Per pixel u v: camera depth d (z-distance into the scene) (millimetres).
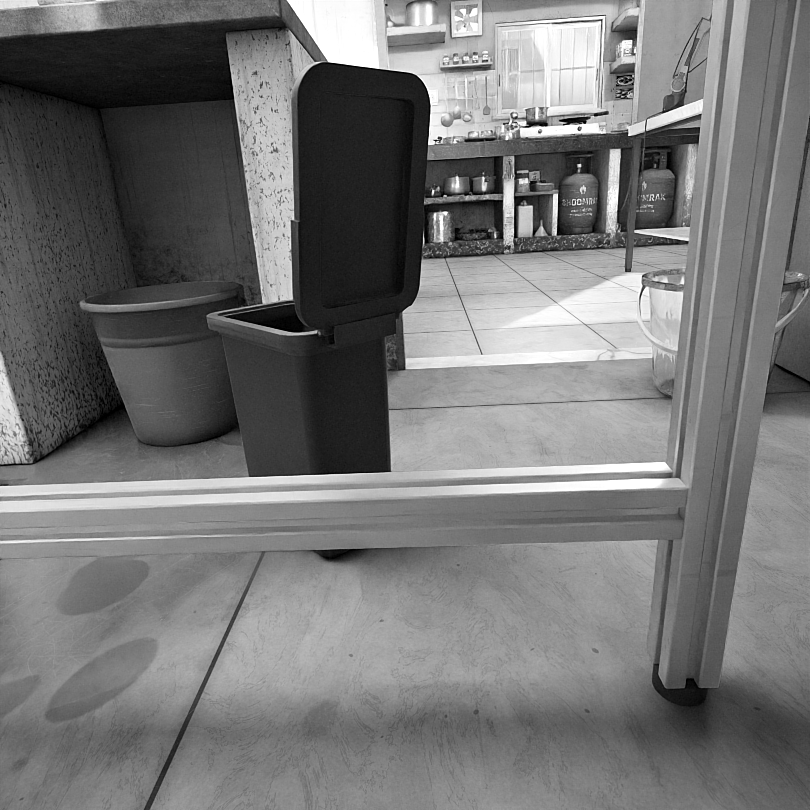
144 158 1459
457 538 469
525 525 464
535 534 465
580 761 475
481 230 5009
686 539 462
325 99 540
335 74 525
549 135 4399
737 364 424
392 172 624
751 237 394
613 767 468
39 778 488
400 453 1079
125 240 1511
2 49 897
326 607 676
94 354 1349
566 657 582
